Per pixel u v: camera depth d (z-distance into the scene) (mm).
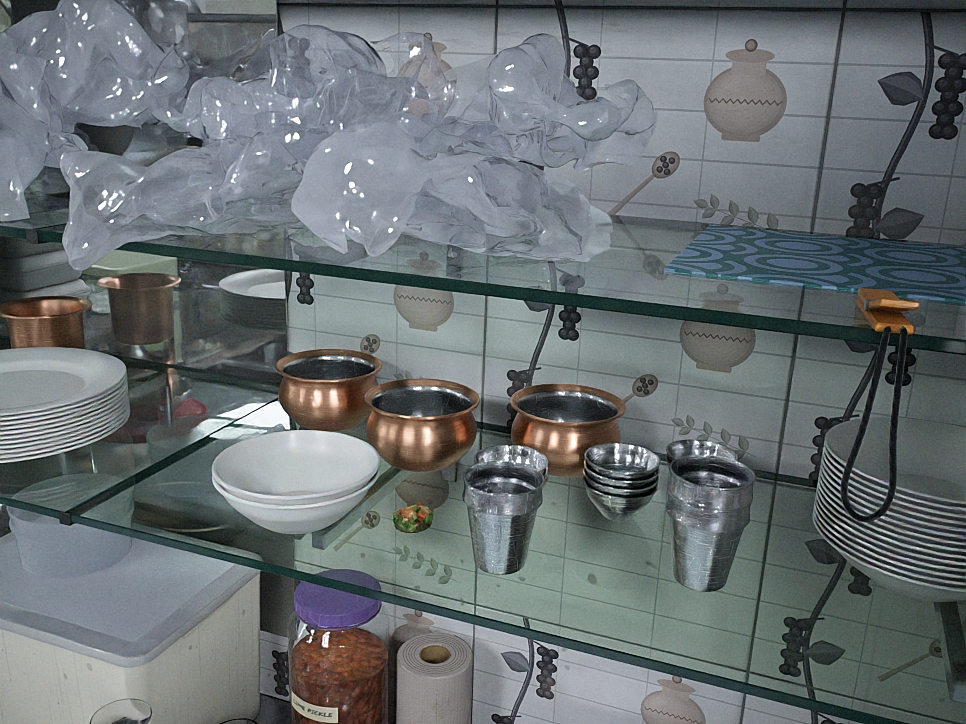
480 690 1345
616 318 1115
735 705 1199
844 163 976
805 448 1074
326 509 854
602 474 915
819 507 853
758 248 866
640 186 1061
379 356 1252
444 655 1237
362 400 1135
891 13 923
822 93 965
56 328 1281
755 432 1090
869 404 597
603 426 1021
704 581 812
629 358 1122
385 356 1249
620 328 1116
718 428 1106
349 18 1135
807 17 951
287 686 1486
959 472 872
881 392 1026
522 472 860
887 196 969
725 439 1106
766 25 967
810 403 1057
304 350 1295
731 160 1017
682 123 1025
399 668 1198
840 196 986
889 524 777
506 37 1070
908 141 948
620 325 1115
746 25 974
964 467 873
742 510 788
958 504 739
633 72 1029
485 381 1203
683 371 1102
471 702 1359
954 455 886
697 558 804
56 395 1073
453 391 1105
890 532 770
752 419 1087
